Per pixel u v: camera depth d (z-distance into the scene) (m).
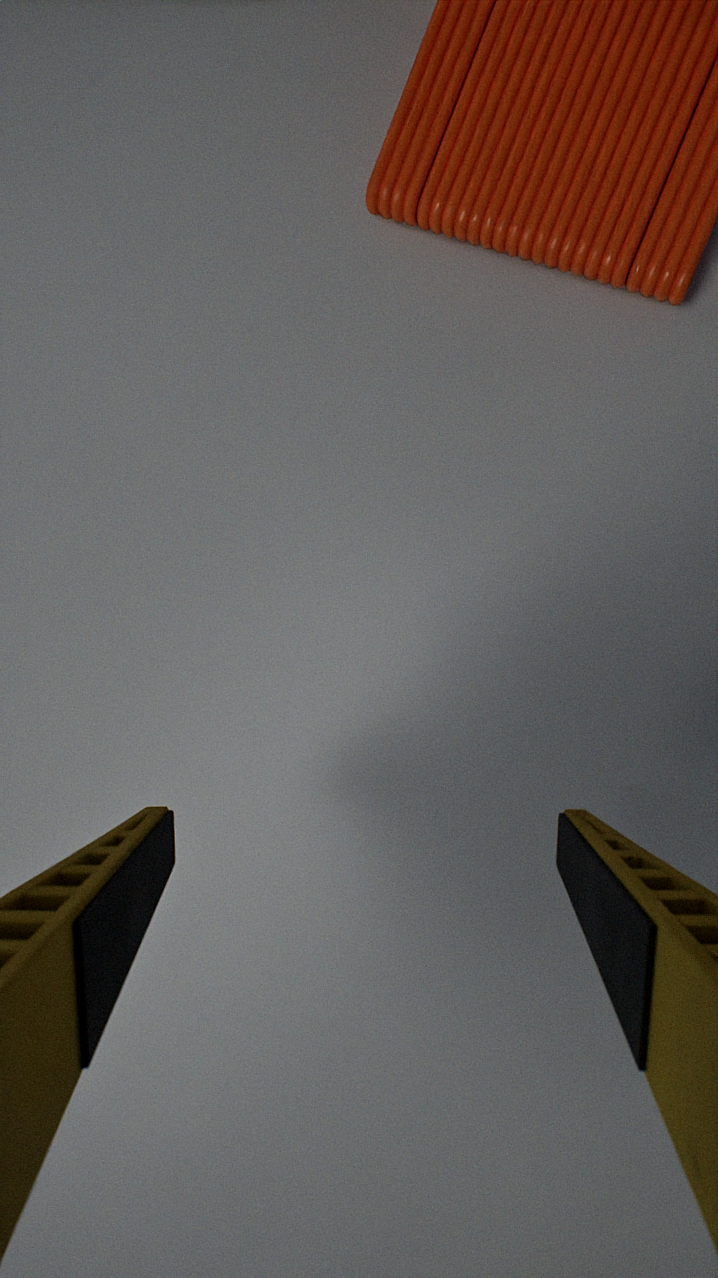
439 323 0.196
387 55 0.199
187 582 0.209
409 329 0.197
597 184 0.178
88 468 0.215
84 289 0.216
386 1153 0.198
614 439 0.187
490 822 0.193
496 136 0.182
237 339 0.206
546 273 0.190
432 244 0.196
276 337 0.204
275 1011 0.204
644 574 0.185
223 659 0.207
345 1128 0.200
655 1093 0.100
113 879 0.113
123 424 0.213
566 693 0.189
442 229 0.189
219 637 0.207
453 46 0.184
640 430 0.186
